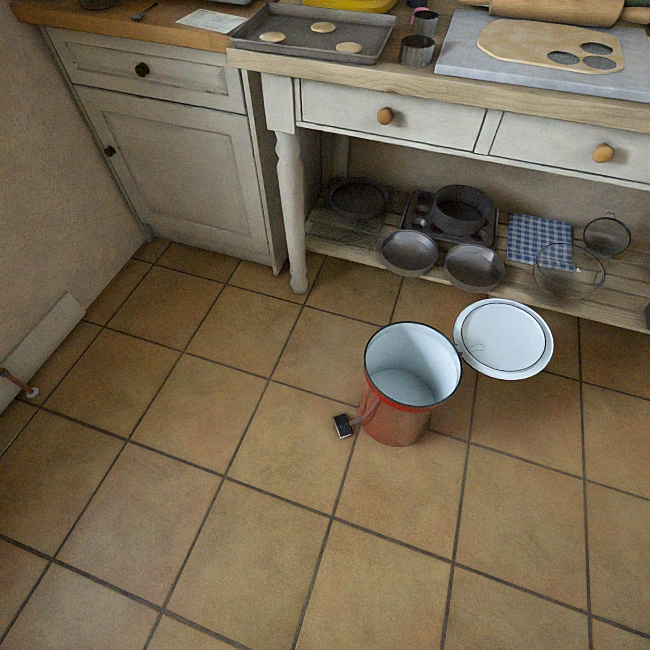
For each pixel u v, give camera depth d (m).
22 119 1.131
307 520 1.117
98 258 1.538
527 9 0.874
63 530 1.102
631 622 0.984
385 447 1.234
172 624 0.982
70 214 1.365
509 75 0.750
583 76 0.742
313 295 1.585
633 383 1.360
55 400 1.326
